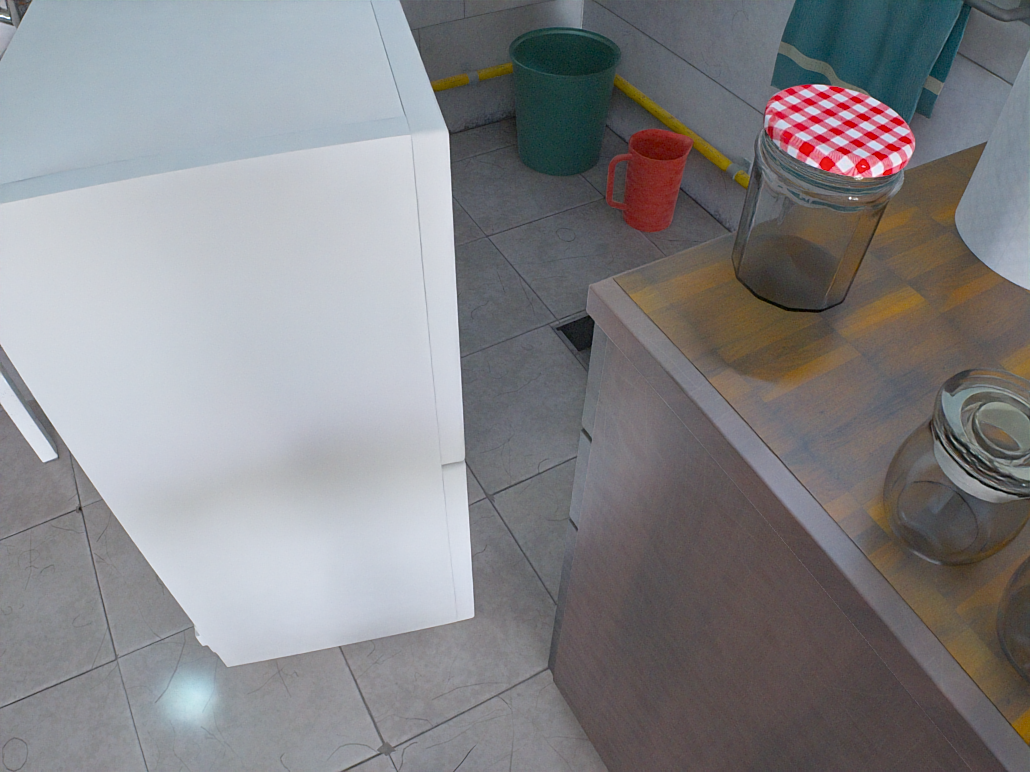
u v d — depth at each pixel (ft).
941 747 1.104
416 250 1.901
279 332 1.988
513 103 6.301
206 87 1.810
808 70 3.926
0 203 1.515
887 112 1.376
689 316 1.537
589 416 1.899
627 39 5.618
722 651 1.684
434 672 3.397
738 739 1.769
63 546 3.758
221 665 3.390
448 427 2.445
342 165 1.673
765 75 4.544
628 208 5.352
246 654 3.328
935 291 1.601
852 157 1.266
